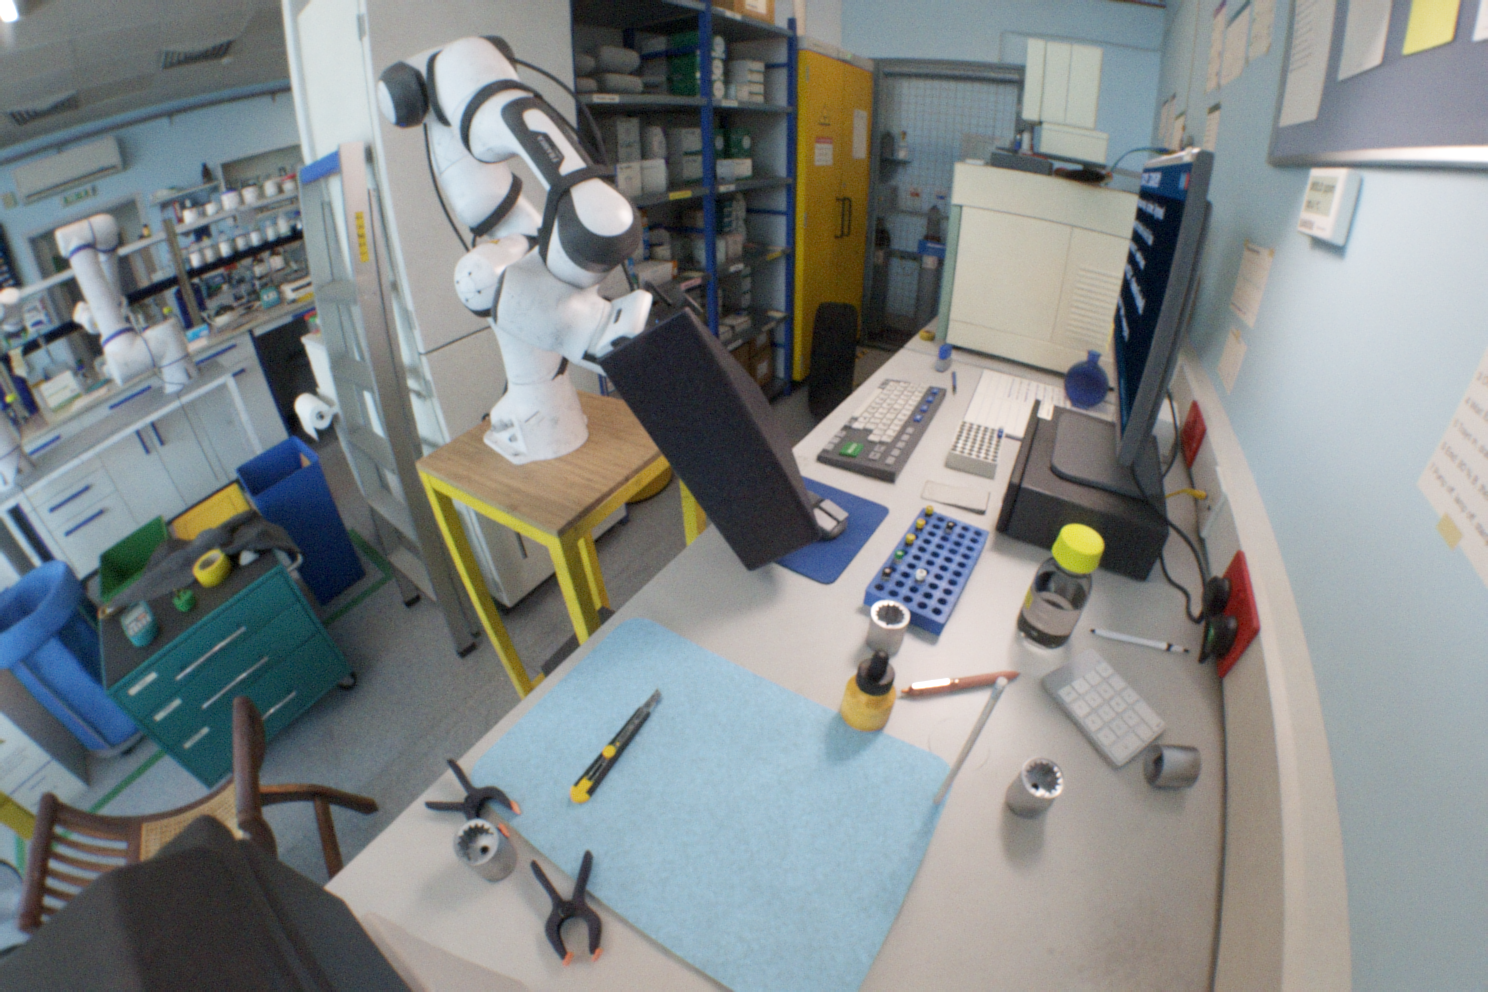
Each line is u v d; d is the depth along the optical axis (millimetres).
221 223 3563
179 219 3067
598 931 333
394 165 941
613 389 1969
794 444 2727
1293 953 192
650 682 550
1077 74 975
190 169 3077
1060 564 527
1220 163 1042
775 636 609
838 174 2788
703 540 746
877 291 3579
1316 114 471
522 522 827
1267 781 319
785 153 2478
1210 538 664
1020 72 2370
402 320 1174
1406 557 276
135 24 1308
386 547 1643
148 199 2830
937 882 377
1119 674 538
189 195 3169
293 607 1193
